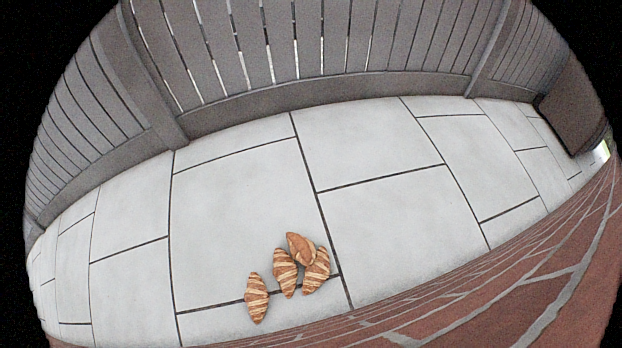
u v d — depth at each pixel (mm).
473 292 196
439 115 960
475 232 711
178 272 642
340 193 762
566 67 537
